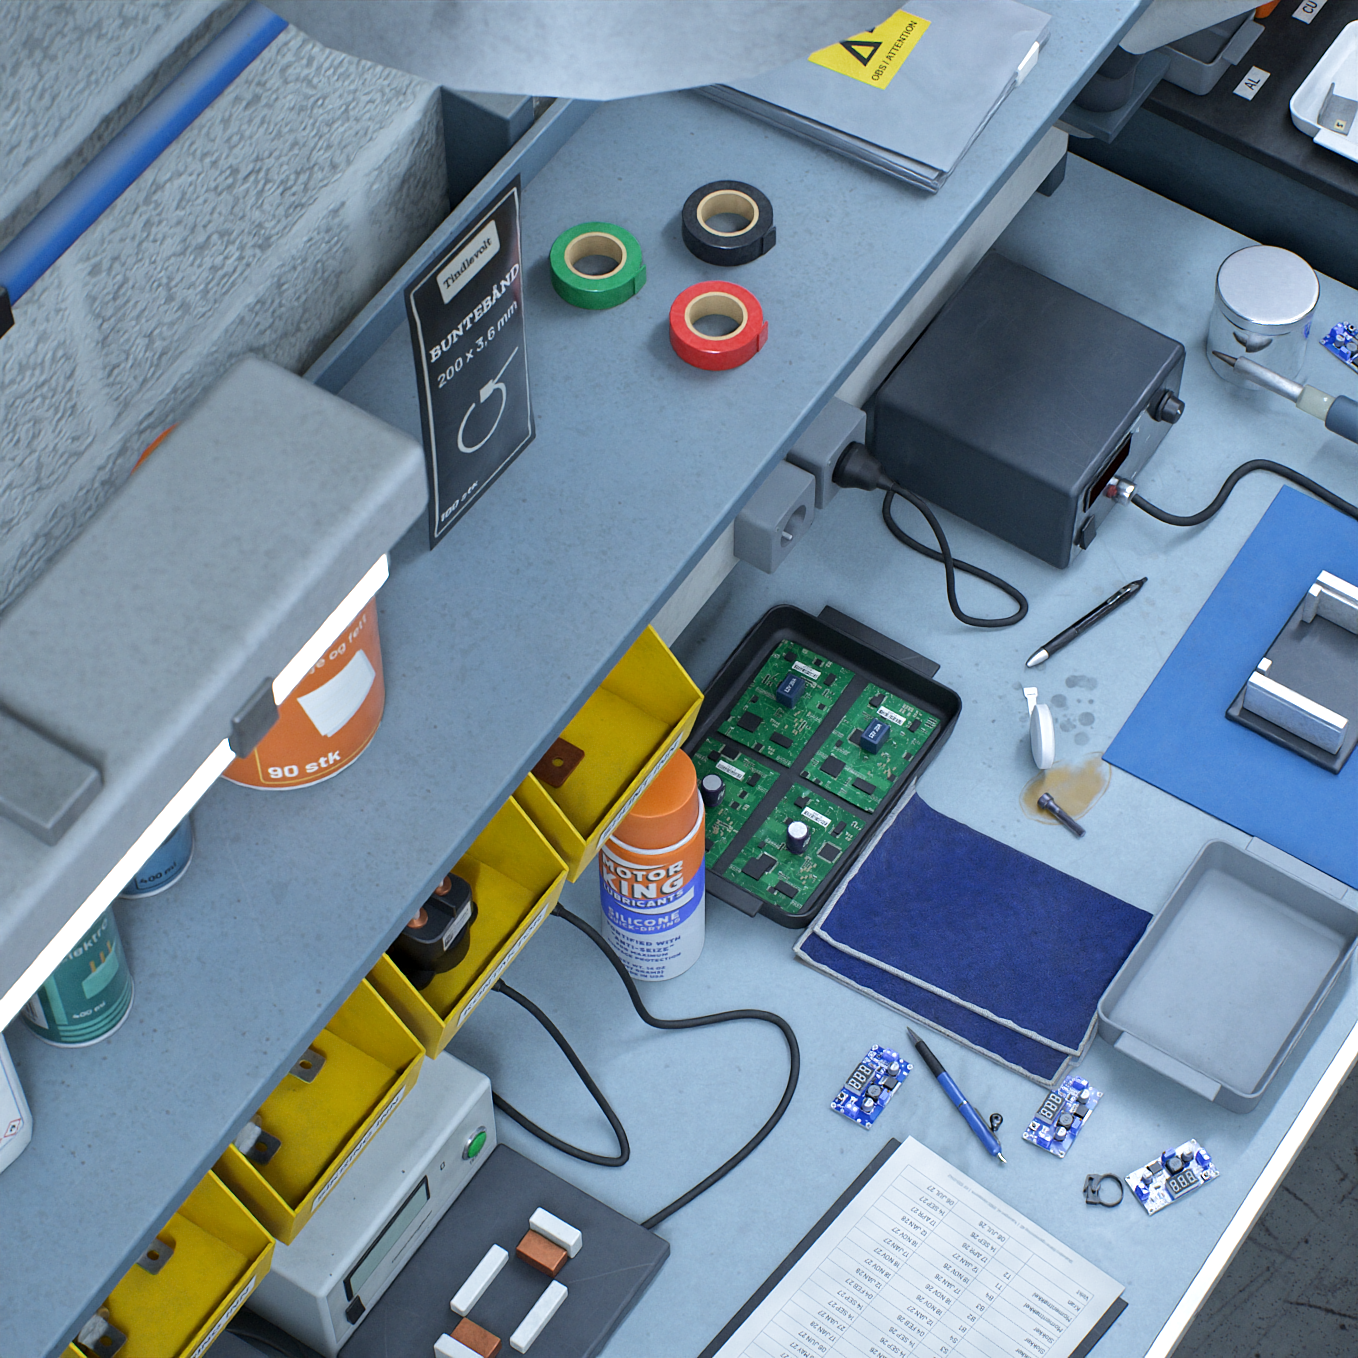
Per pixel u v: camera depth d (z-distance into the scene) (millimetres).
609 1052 2875
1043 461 3046
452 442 2097
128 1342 2360
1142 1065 2867
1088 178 3386
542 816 2508
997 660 3083
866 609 3112
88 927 1340
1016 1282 2758
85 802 1285
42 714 1315
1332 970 2908
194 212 2110
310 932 2019
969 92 2342
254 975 2003
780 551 3003
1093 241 3342
